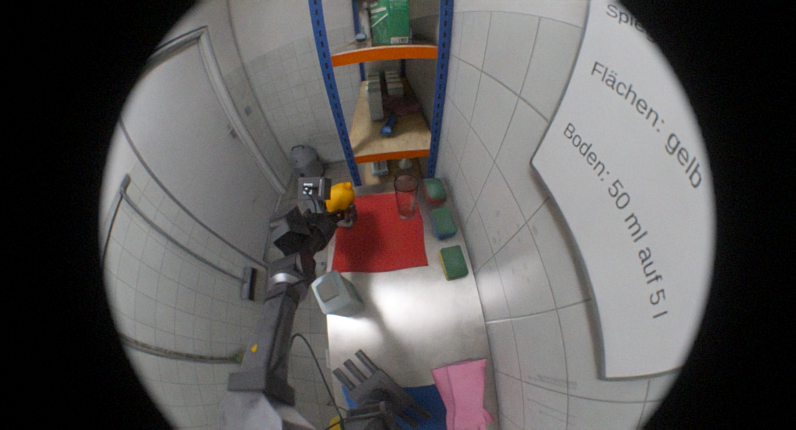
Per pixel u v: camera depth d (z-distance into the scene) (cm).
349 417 21.4
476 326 45.6
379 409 23.3
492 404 33.0
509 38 17.0
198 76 39.8
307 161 162.8
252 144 123.9
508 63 20.6
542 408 16.6
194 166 65.3
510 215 32.1
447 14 28.4
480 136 38.3
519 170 27.2
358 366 40.3
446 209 61.3
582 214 14.5
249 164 131.4
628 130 6.4
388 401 29.8
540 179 20.9
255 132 125.2
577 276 16.6
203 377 35.5
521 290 29.6
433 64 57.3
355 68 121.5
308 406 86.0
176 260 46.3
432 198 63.7
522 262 29.3
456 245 54.8
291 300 18.3
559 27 7.7
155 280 27.4
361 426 16.9
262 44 71.3
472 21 23.1
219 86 64.2
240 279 99.2
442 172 75.5
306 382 97.2
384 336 44.8
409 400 33.6
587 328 13.5
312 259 29.6
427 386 37.5
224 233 99.5
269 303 16.9
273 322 14.0
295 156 156.2
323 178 33.4
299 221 28.8
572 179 15.3
